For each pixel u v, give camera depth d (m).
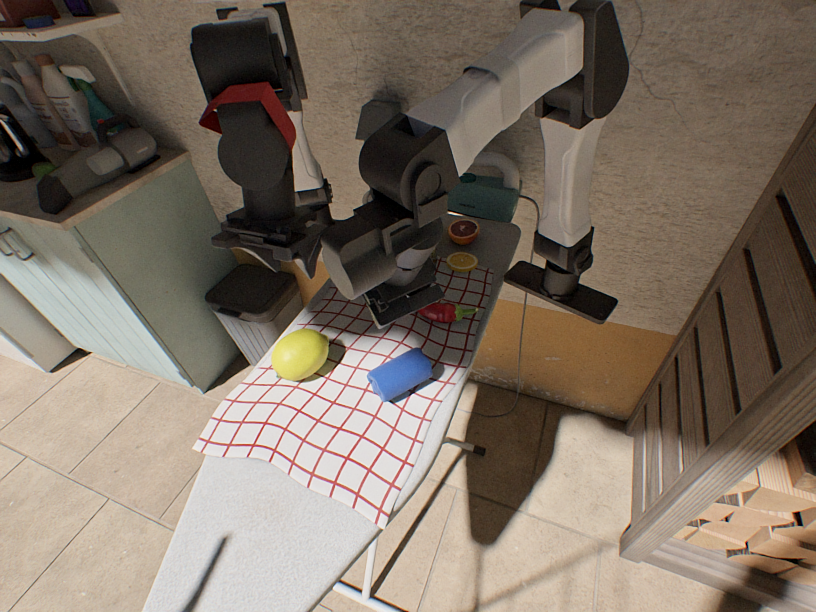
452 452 1.466
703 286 1.037
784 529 0.934
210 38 0.367
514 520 1.293
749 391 0.711
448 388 0.622
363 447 0.563
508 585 1.171
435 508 1.333
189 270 1.511
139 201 1.280
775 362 0.667
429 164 0.348
